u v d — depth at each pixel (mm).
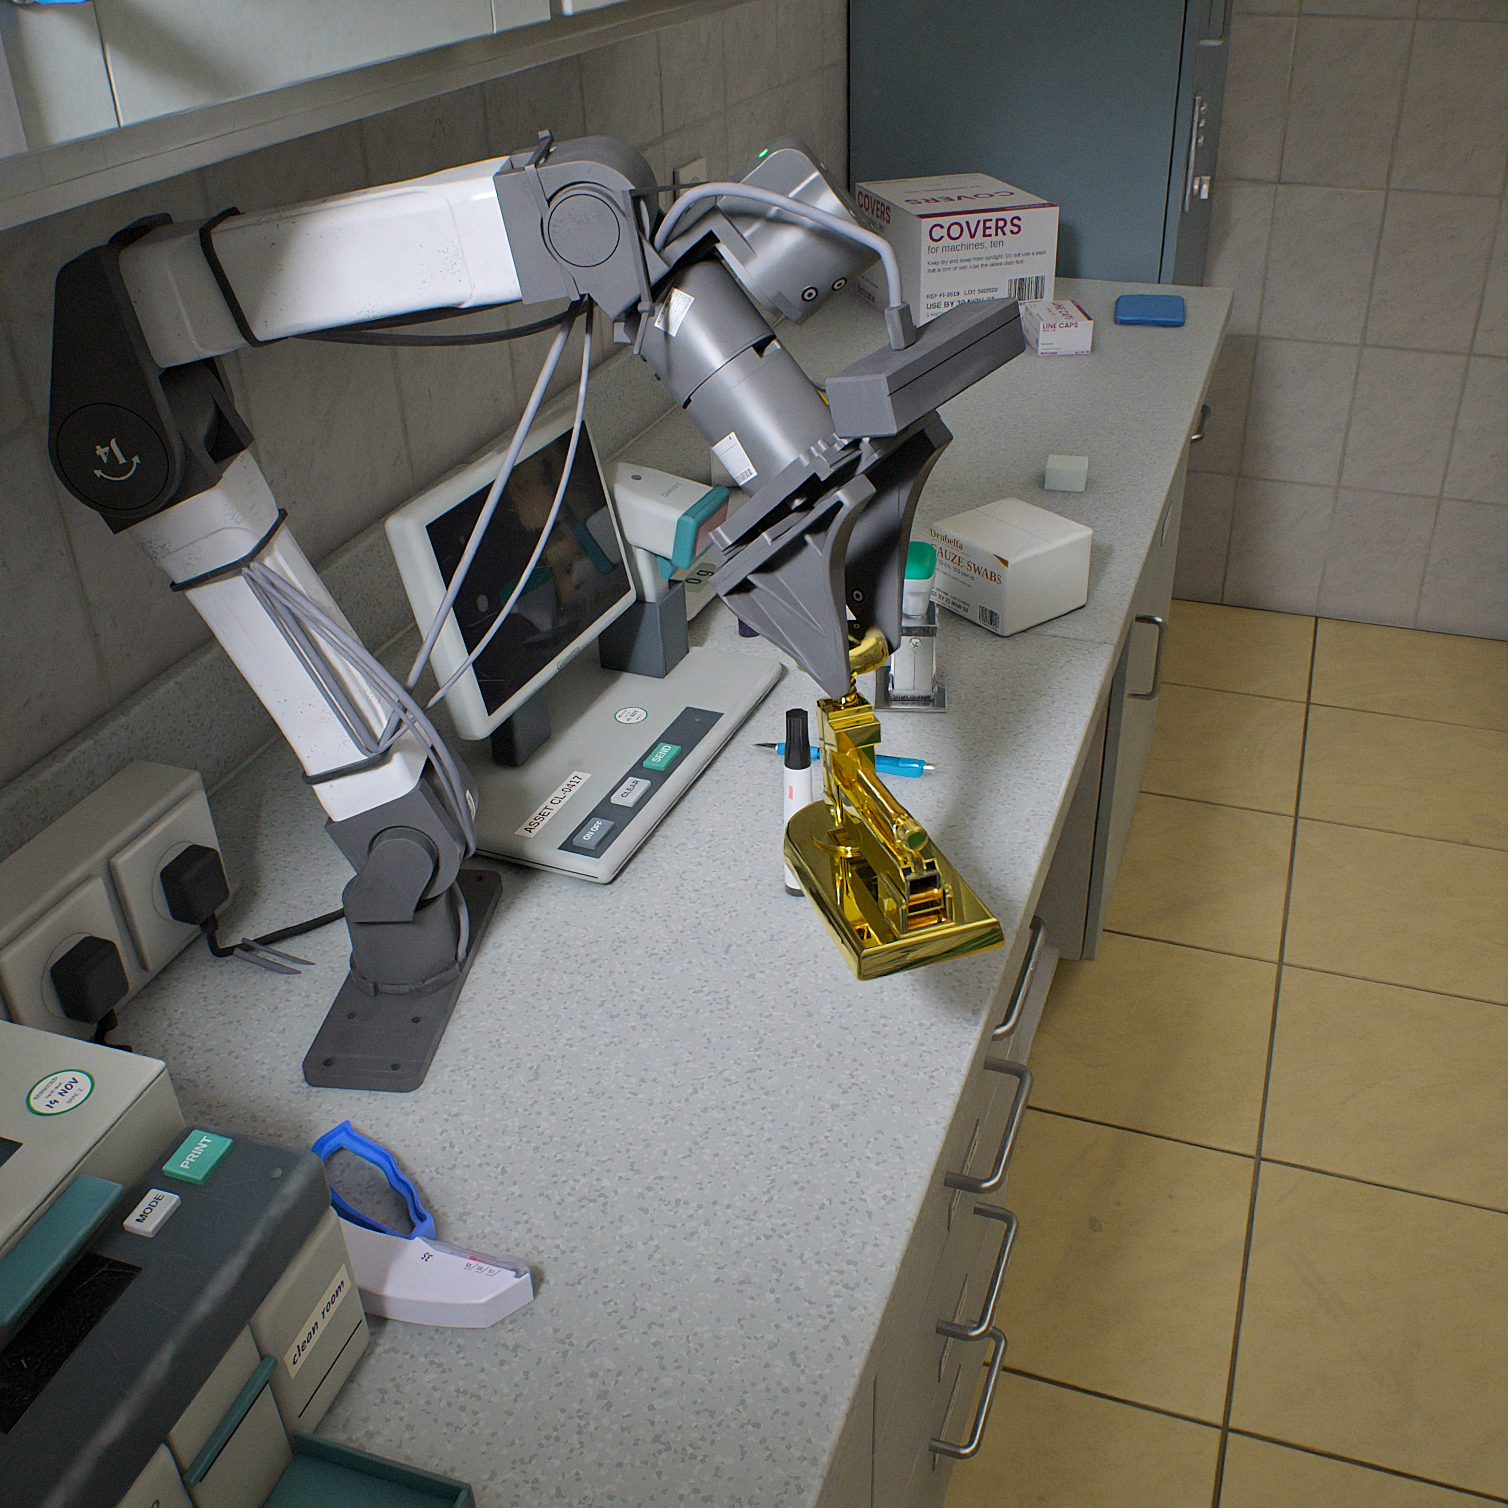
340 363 1232
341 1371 672
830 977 923
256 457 1153
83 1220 574
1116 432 1719
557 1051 874
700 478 1635
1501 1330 1721
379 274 687
